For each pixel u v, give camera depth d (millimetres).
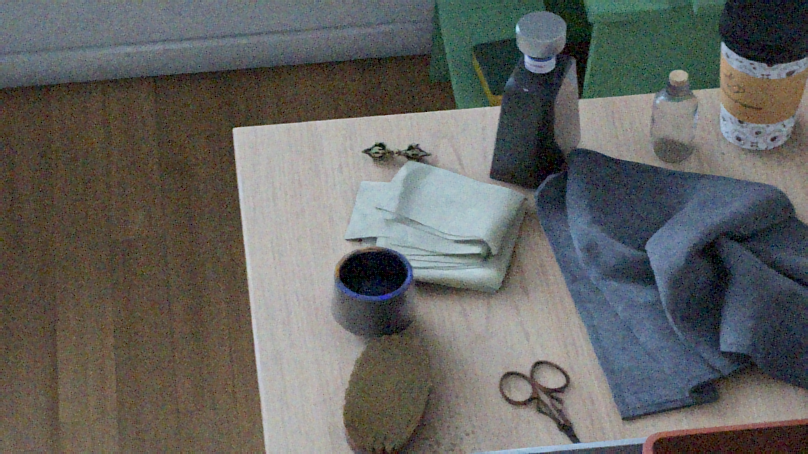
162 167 3142
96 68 3241
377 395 1892
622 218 2040
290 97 3232
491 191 2054
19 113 3218
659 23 2726
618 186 2063
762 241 2034
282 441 1897
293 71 3269
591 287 2002
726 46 2029
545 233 2048
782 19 2026
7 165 3148
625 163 2081
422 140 2135
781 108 2071
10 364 2908
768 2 2042
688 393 1906
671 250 1952
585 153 2067
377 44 3263
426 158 2119
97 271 3013
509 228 2033
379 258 1962
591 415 1912
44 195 3109
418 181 2069
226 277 3003
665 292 1943
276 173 2108
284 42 3241
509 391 1930
